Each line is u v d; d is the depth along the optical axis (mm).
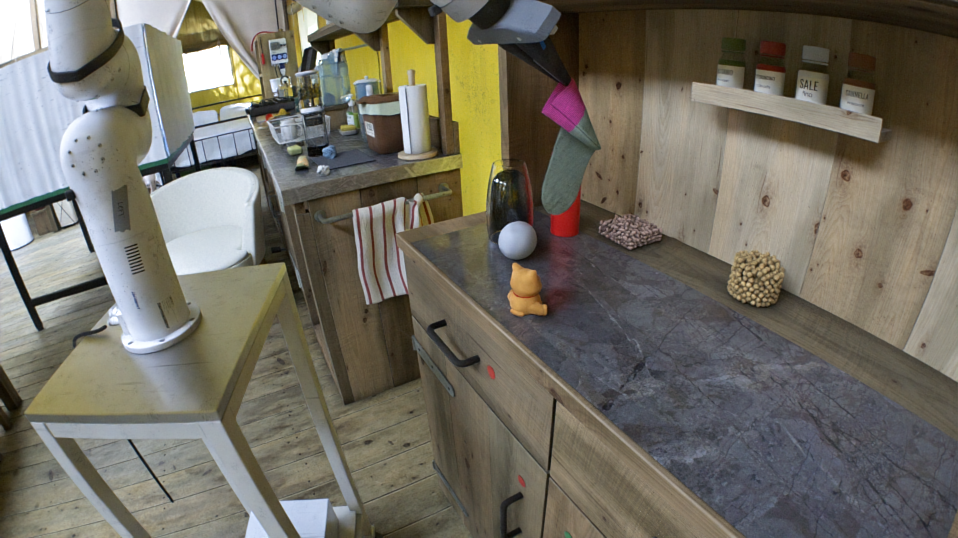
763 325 553
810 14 461
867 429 363
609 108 870
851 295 527
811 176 544
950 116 340
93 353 500
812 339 514
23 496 1095
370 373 1675
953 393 373
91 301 2481
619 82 824
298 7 3495
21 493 1104
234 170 2272
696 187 740
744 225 672
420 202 1409
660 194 819
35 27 3035
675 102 724
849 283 526
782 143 571
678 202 786
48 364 1848
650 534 410
